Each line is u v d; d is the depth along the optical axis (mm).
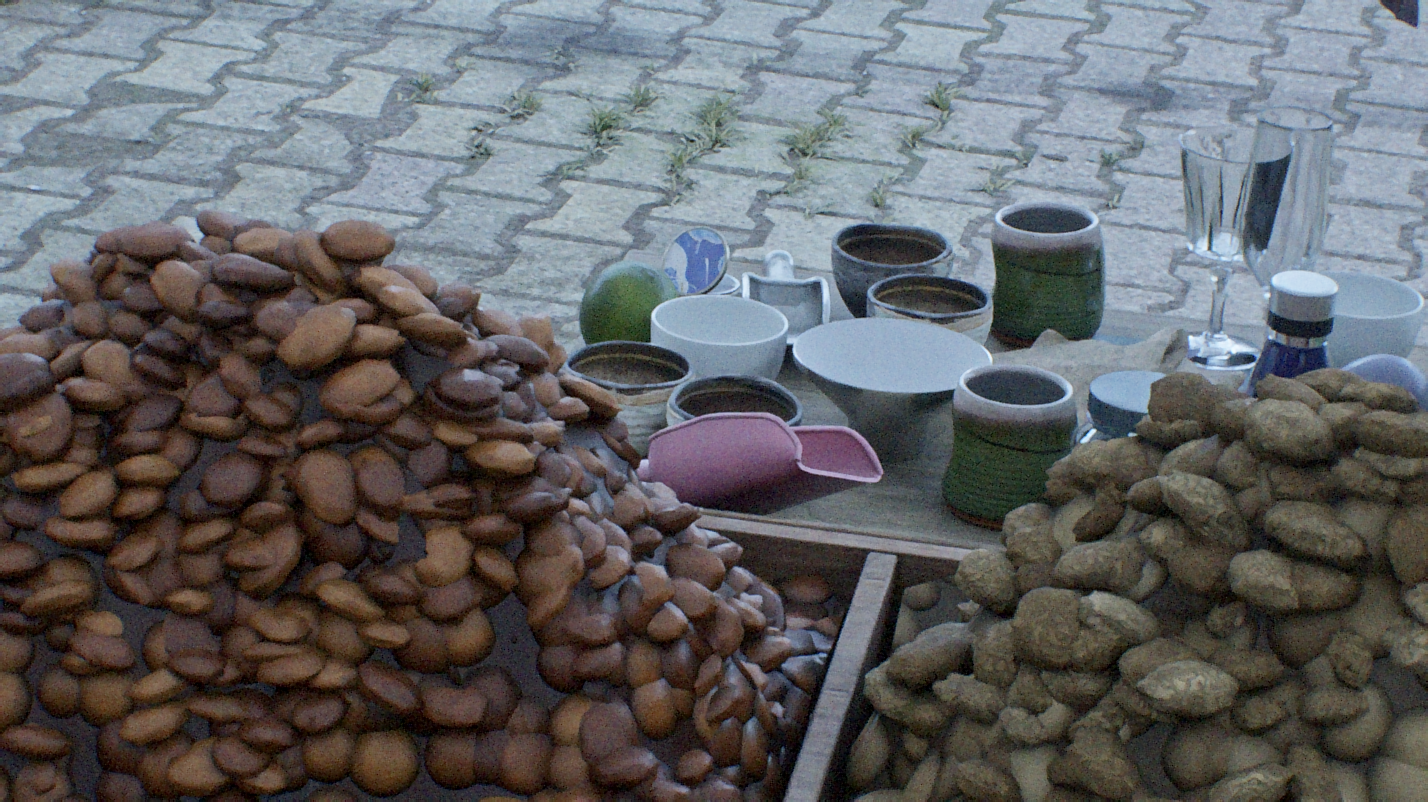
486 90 5922
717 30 6258
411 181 5541
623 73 6035
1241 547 1630
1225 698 1579
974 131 5892
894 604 1919
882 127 5881
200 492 1653
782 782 1728
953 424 2736
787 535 1918
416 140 5700
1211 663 1603
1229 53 6324
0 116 5678
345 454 1643
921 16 6400
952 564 1907
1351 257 5514
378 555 1634
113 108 5743
